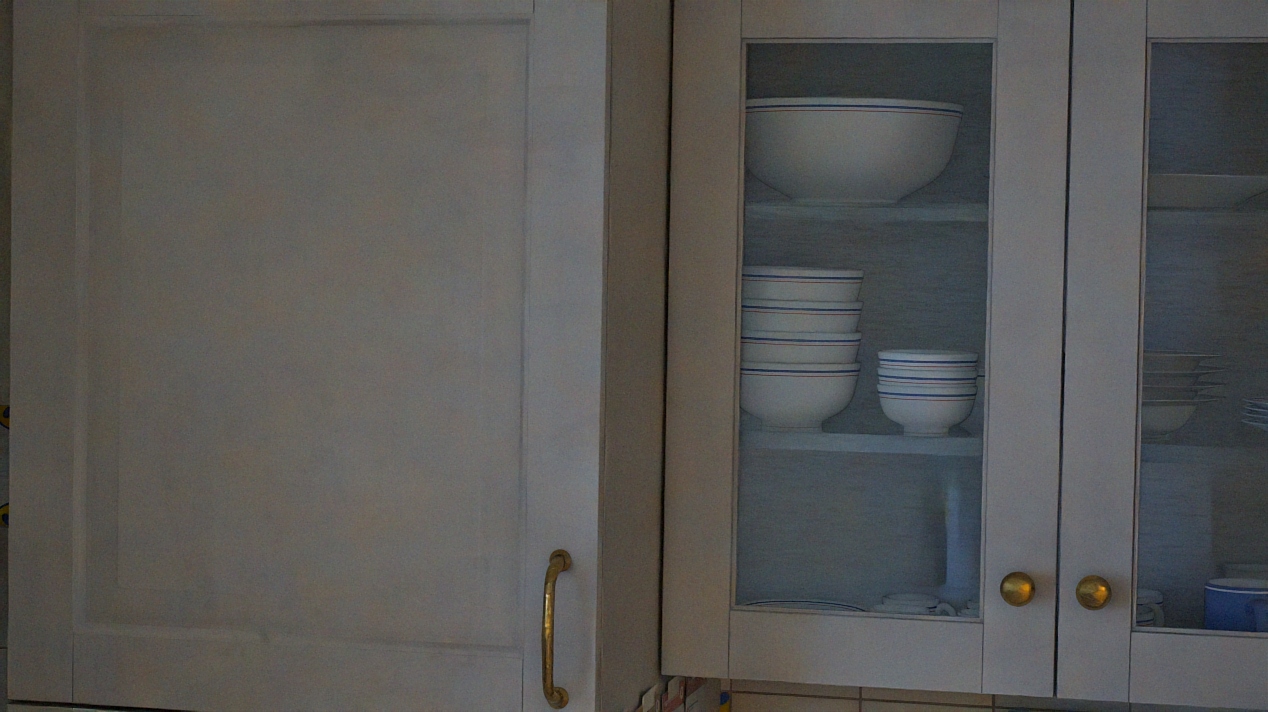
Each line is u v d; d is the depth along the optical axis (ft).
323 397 7.855
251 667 7.939
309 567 7.885
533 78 7.658
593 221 7.628
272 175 7.870
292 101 7.847
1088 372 8.104
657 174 8.279
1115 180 8.063
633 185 7.960
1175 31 8.004
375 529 7.829
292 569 7.899
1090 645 8.132
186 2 7.915
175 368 7.969
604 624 7.750
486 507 7.749
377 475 7.822
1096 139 8.073
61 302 8.050
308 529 7.882
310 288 7.853
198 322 7.945
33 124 8.052
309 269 7.852
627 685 8.066
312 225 7.845
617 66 7.717
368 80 7.786
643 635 8.265
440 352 7.760
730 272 8.369
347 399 7.837
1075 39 8.078
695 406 8.412
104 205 8.023
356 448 7.835
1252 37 7.962
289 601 7.910
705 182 8.379
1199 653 8.052
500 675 7.746
